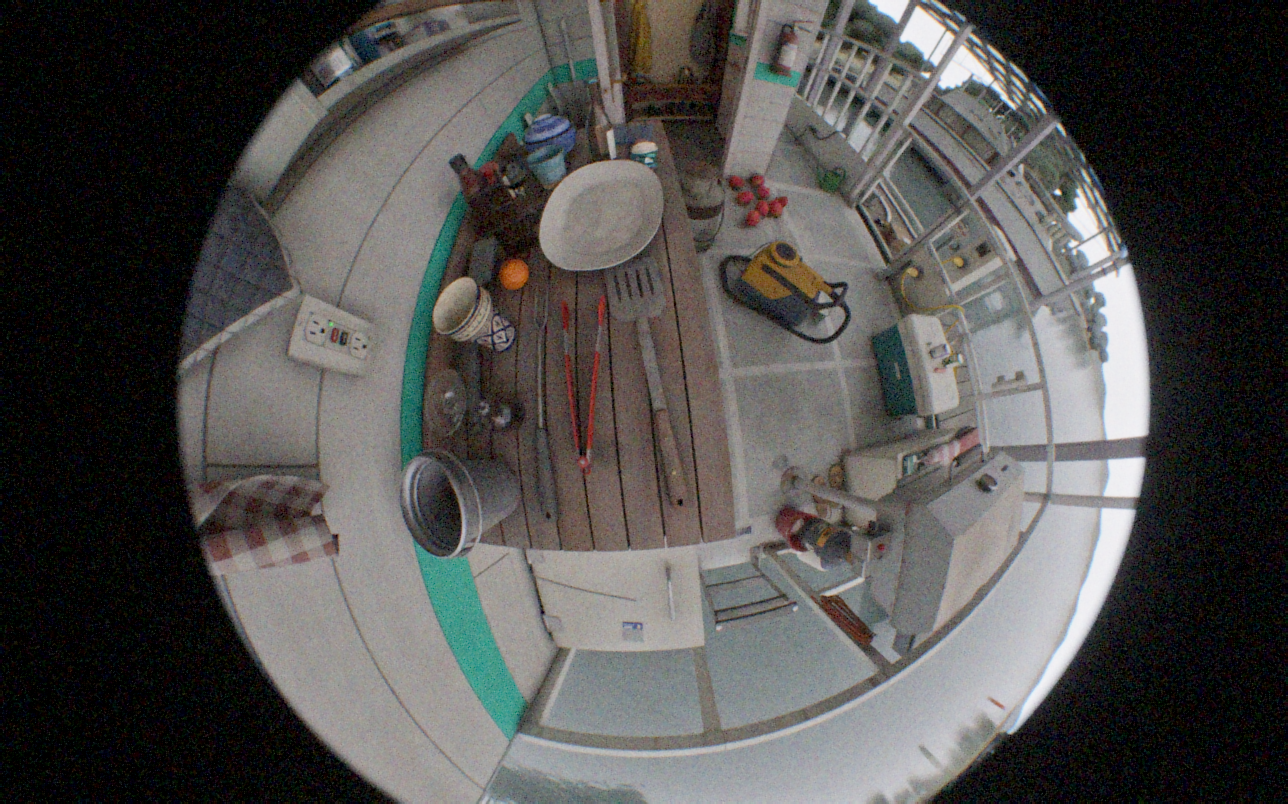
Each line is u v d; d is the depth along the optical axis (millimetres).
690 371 378
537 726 217
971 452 287
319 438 120
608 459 358
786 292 1089
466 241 381
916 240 1020
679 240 417
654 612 517
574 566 537
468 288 282
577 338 386
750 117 968
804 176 1585
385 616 129
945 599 175
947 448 707
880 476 892
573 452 359
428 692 109
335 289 134
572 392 356
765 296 1220
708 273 1376
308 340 97
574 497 348
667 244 415
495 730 151
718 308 1340
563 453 358
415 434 290
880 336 1226
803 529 582
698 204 1012
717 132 1684
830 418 1246
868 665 284
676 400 371
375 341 198
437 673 147
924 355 908
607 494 350
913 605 230
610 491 350
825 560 459
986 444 723
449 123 224
